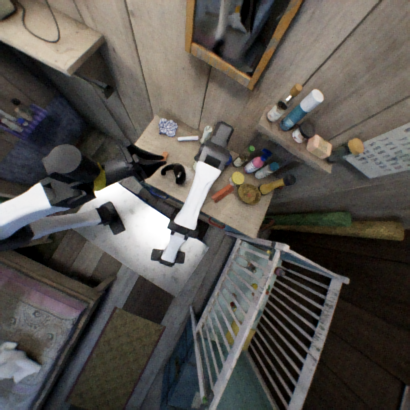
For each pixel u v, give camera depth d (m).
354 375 0.532
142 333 1.264
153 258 0.642
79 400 1.093
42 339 0.705
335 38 0.239
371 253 0.689
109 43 0.454
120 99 0.741
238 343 0.602
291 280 1.027
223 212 0.678
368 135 0.359
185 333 1.259
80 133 1.293
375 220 0.669
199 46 0.341
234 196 0.699
